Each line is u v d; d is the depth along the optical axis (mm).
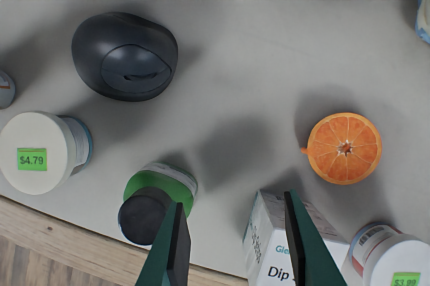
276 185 357
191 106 352
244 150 354
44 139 280
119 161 356
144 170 300
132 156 356
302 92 350
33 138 280
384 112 351
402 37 346
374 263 289
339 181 332
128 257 362
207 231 360
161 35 303
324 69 349
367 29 346
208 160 355
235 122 353
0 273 1299
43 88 352
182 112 352
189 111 352
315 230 110
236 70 349
